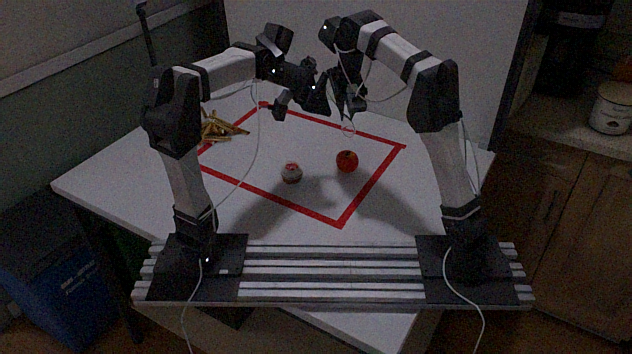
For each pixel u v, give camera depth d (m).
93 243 1.540
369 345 0.976
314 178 1.388
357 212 1.277
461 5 1.303
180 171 0.887
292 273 1.069
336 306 1.040
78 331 1.838
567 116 1.539
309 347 1.660
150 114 0.833
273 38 1.027
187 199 0.934
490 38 1.313
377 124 1.607
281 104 1.122
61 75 1.856
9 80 1.685
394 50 0.934
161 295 1.018
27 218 1.757
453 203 0.973
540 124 1.504
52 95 1.851
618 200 1.513
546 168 1.577
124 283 2.136
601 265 1.680
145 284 1.049
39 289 1.608
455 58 1.397
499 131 1.425
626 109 1.383
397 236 1.208
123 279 2.108
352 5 1.472
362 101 1.083
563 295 1.848
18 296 1.797
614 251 1.622
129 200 1.321
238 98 1.747
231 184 1.370
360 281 1.082
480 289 1.024
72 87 1.912
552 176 1.585
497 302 0.999
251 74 0.965
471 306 1.030
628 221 1.536
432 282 1.039
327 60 1.640
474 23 1.312
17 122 1.768
